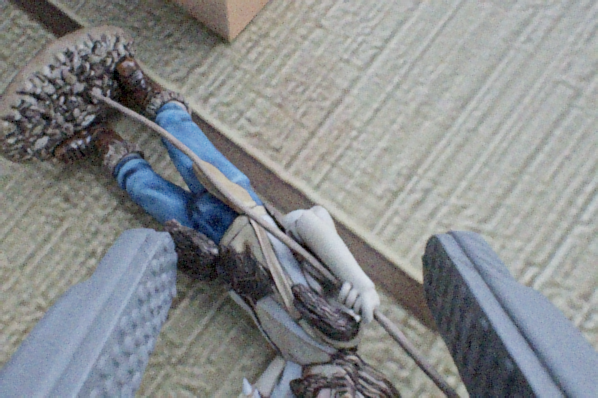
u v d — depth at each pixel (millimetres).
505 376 60
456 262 80
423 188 113
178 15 139
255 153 123
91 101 120
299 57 129
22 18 149
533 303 68
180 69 134
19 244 127
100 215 125
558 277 103
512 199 109
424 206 112
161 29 139
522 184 110
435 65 122
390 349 105
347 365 84
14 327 121
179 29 138
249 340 110
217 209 101
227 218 100
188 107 120
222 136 126
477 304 70
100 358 61
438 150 115
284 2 135
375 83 123
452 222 110
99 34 114
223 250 99
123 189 117
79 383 55
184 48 136
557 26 119
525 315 65
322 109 123
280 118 125
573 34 118
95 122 125
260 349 109
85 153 122
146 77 135
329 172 118
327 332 81
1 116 106
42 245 126
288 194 118
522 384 57
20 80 106
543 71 116
